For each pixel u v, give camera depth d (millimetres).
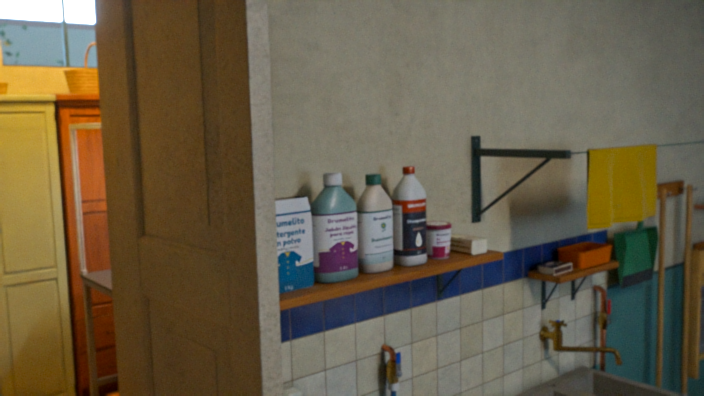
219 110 1071
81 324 4477
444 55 1984
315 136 1713
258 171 1021
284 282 1546
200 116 1119
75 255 4424
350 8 1754
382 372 1916
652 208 2188
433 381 2052
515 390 2314
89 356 4285
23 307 4249
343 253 1634
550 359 2432
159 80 1215
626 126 2647
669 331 2996
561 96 2363
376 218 1705
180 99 1164
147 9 1224
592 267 2345
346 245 1637
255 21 1000
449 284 2007
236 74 1023
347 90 1767
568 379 2439
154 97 1236
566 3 2342
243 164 1032
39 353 4329
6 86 4227
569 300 2481
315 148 1716
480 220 2132
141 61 1262
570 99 2398
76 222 4206
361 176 1818
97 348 4558
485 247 1940
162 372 1322
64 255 4380
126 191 1361
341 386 1824
